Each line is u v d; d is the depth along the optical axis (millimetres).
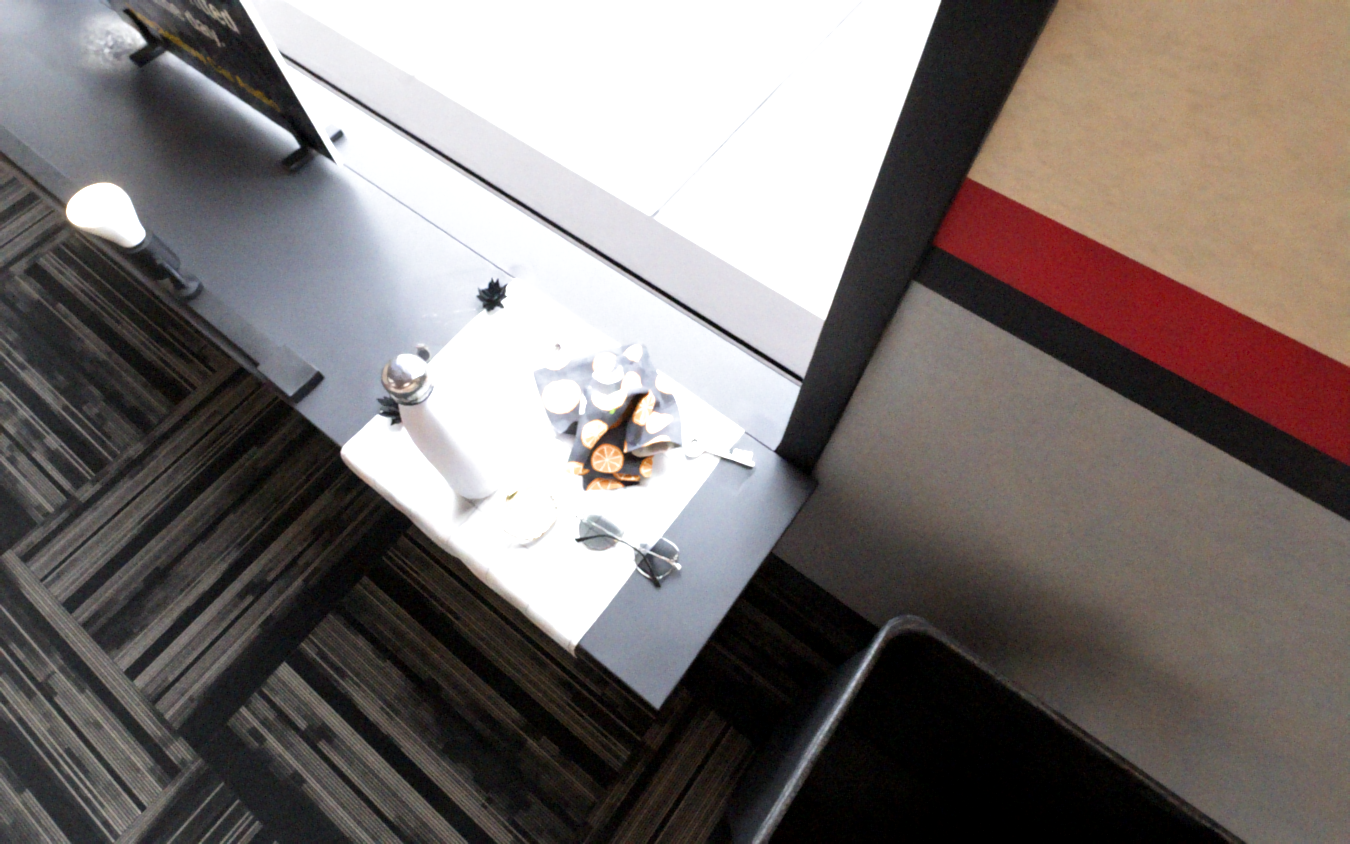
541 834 1130
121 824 1145
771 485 824
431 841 1128
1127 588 612
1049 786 770
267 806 1153
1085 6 299
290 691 1228
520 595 772
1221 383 397
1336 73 264
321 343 917
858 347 573
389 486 828
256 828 1140
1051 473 558
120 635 1273
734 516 808
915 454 667
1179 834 638
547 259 969
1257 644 557
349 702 1219
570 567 785
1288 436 396
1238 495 452
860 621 1189
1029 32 310
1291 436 395
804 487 822
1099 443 497
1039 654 835
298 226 1001
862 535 903
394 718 1207
